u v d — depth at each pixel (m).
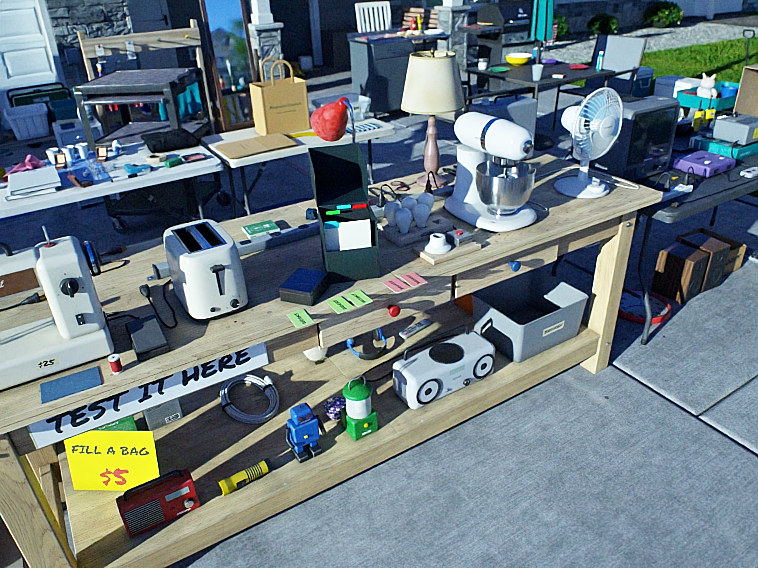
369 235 1.680
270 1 9.691
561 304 2.571
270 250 1.912
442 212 2.136
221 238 1.551
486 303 2.406
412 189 2.355
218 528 1.784
